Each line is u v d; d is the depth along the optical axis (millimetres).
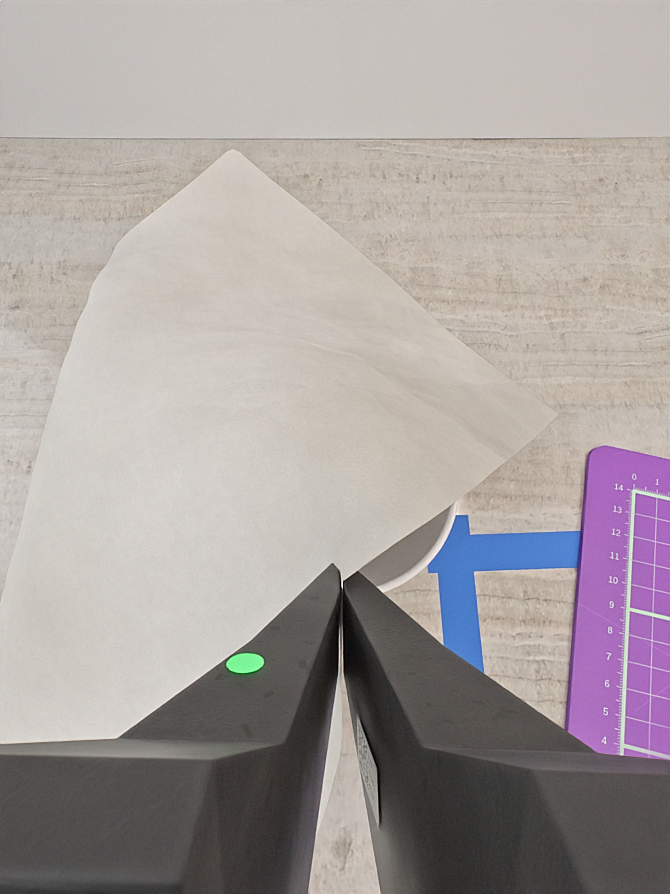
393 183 244
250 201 237
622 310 227
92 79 217
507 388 197
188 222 229
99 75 215
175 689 131
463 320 223
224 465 121
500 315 225
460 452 118
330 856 165
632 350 222
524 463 205
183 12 192
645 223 242
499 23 200
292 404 125
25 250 227
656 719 177
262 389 133
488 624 187
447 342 210
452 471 108
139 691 137
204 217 231
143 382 146
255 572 115
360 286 220
